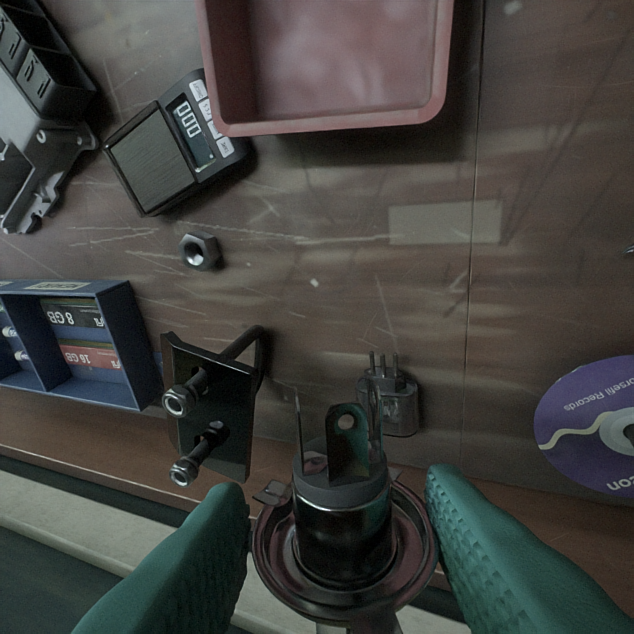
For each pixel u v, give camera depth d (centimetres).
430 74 20.7
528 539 5.3
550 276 23.2
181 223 31.7
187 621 5.2
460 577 6.4
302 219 27.6
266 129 21.2
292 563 8.0
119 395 42.0
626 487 25.9
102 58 27.9
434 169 23.0
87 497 37.6
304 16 21.8
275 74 23.7
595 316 23.3
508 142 21.1
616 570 24.0
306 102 23.8
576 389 24.3
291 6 21.8
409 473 33.0
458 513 6.4
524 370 26.4
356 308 29.1
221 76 21.4
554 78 19.3
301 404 35.6
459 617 24.6
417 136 22.6
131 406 39.6
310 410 35.5
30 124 27.7
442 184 23.2
